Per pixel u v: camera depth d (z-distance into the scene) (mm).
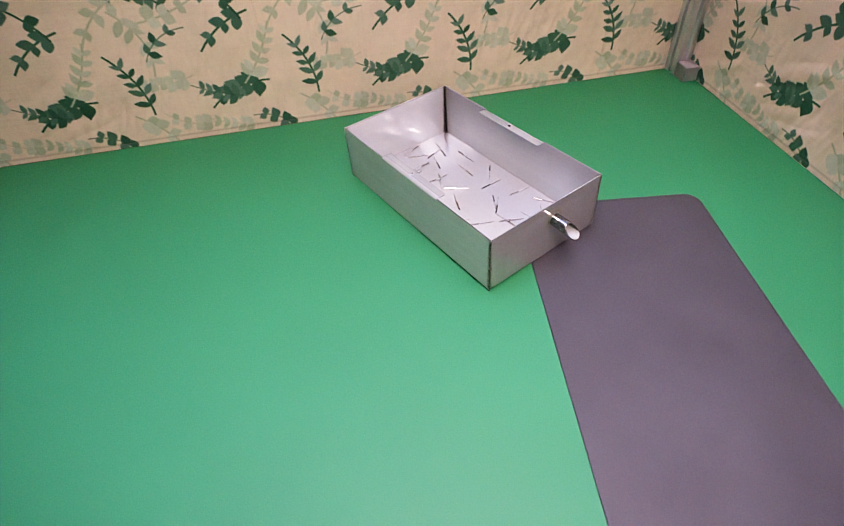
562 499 461
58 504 474
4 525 463
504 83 952
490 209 729
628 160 803
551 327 587
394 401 533
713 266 642
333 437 509
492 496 465
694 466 474
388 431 511
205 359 578
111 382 562
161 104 843
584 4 884
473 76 929
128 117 845
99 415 535
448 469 483
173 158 853
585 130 865
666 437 494
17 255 706
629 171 784
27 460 504
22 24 727
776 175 764
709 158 799
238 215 746
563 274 642
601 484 466
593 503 458
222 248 700
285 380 555
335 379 554
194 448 506
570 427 507
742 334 571
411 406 529
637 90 949
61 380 566
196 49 798
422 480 477
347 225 723
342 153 845
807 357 548
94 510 469
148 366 574
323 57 849
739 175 767
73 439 518
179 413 533
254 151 858
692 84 956
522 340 579
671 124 868
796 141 781
